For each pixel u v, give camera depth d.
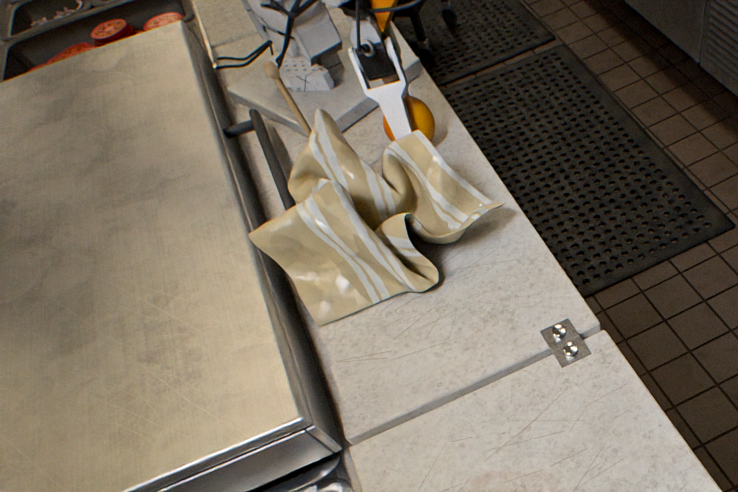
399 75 0.504
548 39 2.469
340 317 0.460
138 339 0.419
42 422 0.387
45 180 0.538
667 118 2.120
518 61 2.409
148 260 0.465
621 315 1.651
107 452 0.369
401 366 0.430
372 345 0.444
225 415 0.375
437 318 0.453
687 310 1.635
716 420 1.424
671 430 0.373
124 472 0.359
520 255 0.481
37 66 0.881
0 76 0.810
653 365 1.540
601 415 0.386
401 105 0.516
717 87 2.171
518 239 0.492
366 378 0.427
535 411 0.394
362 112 0.607
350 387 0.424
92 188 0.524
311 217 0.426
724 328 1.578
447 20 2.593
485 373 0.418
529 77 2.360
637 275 1.728
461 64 2.444
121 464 0.363
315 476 0.419
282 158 0.588
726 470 1.346
